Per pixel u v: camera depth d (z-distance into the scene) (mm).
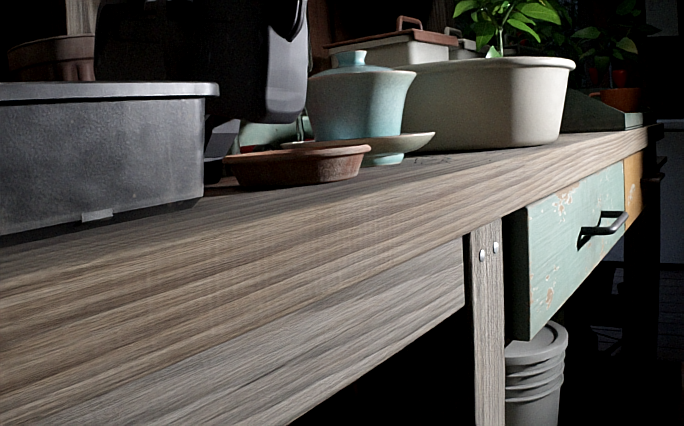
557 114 575
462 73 527
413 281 378
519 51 1284
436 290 404
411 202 302
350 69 437
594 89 1421
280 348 275
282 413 276
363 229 267
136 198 233
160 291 177
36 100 191
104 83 207
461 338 453
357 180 340
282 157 317
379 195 278
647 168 1175
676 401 1535
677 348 2038
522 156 448
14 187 188
